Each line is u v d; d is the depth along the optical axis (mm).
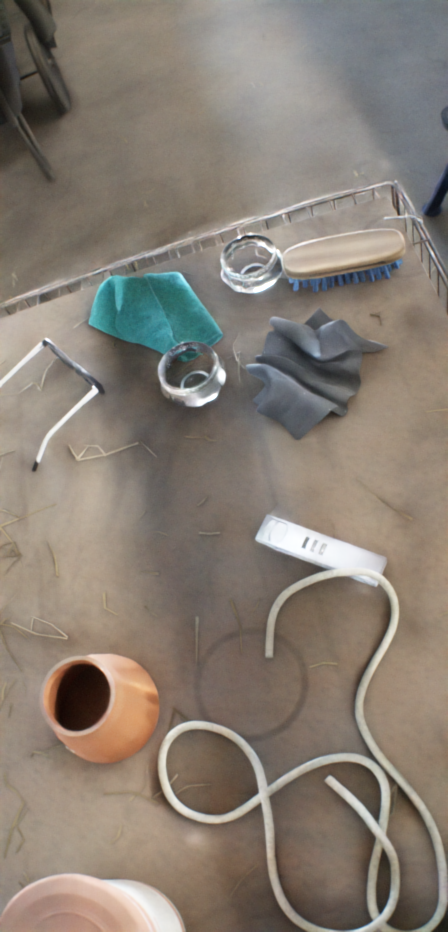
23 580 928
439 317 956
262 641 818
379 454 887
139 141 2553
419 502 847
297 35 2665
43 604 905
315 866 694
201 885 711
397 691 757
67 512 958
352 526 854
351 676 776
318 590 830
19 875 756
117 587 892
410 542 828
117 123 2644
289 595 830
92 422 1014
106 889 594
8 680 869
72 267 2319
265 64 2611
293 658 801
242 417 959
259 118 2455
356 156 2251
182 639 842
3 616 911
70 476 982
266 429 942
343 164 2247
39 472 998
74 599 898
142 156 2505
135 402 1012
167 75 2727
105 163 2539
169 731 796
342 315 995
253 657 812
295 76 2531
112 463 975
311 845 705
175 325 1033
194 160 2425
